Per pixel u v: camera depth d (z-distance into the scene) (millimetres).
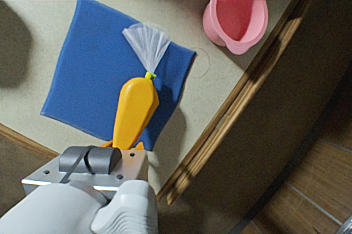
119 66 283
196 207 1478
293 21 316
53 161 157
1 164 929
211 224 1623
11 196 1011
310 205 1237
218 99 352
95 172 139
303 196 1327
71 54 256
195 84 329
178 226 1506
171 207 1400
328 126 1427
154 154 355
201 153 369
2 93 243
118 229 89
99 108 296
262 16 254
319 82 1407
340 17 1243
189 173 367
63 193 96
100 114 300
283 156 1578
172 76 311
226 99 358
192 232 1590
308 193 1304
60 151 302
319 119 1543
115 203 87
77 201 96
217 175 1413
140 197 87
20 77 245
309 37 1220
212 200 1502
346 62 1440
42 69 251
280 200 1493
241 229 1665
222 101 356
